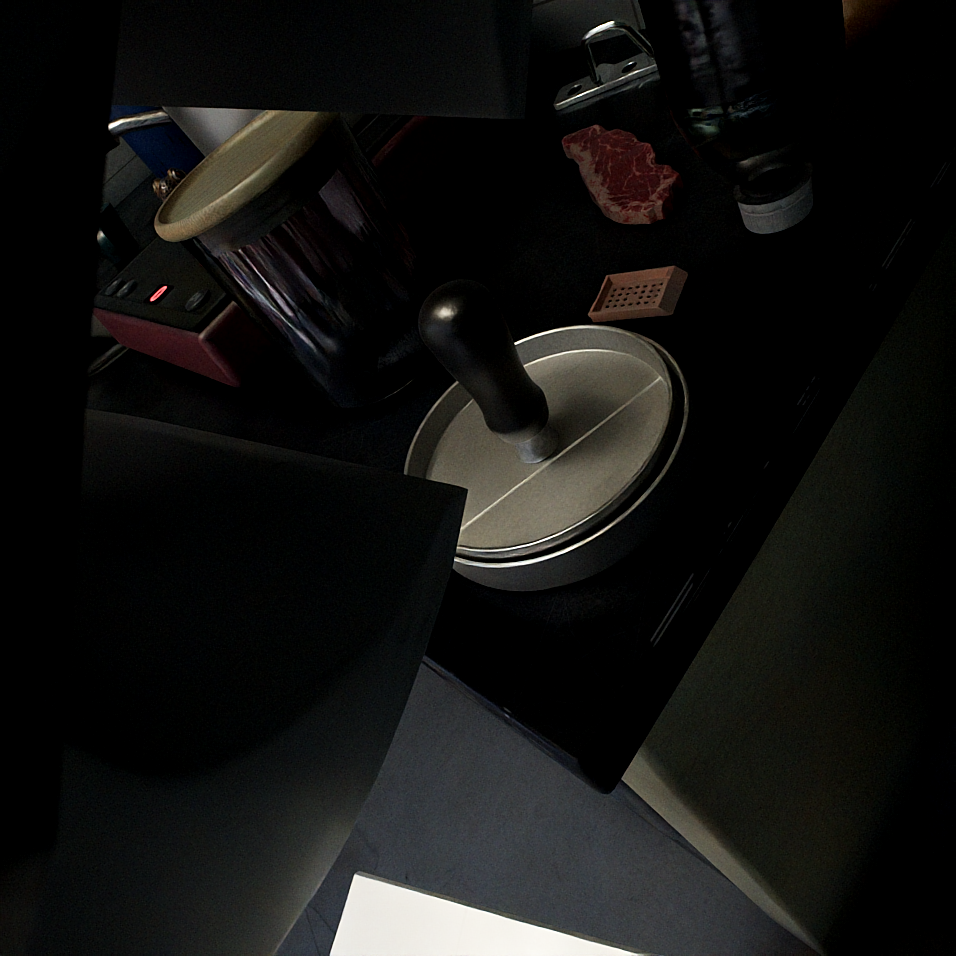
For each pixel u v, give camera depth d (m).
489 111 0.059
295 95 0.062
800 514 0.282
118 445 0.073
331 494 0.065
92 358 0.685
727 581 0.225
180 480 0.066
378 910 0.233
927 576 0.502
